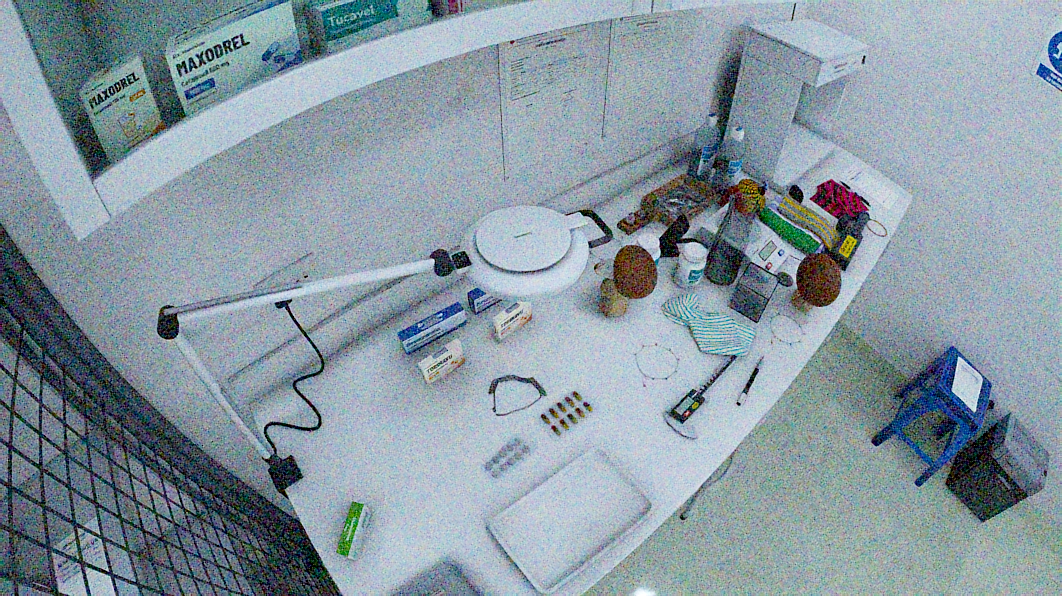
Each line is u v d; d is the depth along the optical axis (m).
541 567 0.635
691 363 0.875
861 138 1.423
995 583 1.031
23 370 0.414
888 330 1.685
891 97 1.229
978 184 1.074
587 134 1.020
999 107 0.875
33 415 0.451
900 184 1.368
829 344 1.930
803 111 1.457
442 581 0.618
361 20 0.336
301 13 0.482
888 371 1.752
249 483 0.955
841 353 1.894
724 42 1.133
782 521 1.426
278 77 0.276
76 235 0.218
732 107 1.215
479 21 0.352
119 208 0.238
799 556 1.329
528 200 1.036
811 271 0.860
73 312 0.462
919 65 1.068
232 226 0.612
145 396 0.635
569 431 0.789
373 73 0.325
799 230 1.085
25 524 0.400
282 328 0.791
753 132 1.203
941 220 1.273
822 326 0.926
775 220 1.114
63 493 0.460
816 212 1.193
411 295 0.949
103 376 0.504
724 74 1.233
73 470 0.492
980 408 1.162
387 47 0.317
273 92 0.280
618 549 0.653
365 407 0.816
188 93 0.277
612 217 1.154
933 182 1.239
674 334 0.921
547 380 0.857
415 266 0.535
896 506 1.387
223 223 0.598
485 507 0.702
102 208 0.227
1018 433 1.088
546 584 0.616
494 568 0.636
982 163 1.027
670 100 1.144
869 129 1.374
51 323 0.399
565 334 0.924
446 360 0.836
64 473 0.484
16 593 0.153
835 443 1.607
